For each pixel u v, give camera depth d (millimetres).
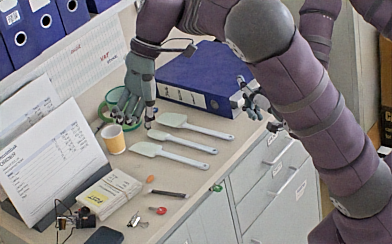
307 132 885
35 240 1433
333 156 906
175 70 1841
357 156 912
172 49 1155
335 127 884
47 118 1498
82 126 1573
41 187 1485
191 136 1664
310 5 1238
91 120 1844
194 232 1524
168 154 1604
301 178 1945
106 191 1491
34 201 1471
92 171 1596
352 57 2261
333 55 2315
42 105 1566
